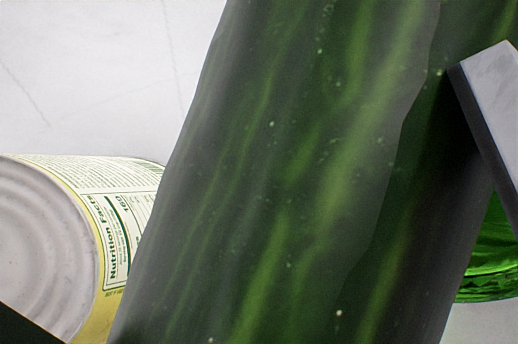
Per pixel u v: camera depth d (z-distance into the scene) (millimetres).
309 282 111
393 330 115
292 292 111
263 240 112
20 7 405
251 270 112
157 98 390
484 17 112
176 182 124
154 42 390
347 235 111
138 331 122
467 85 105
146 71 391
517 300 355
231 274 113
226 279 113
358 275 111
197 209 119
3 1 407
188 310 116
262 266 112
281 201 112
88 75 397
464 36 111
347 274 111
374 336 114
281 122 113
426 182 113
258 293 112
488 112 100
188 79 387
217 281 114
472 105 102
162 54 389
